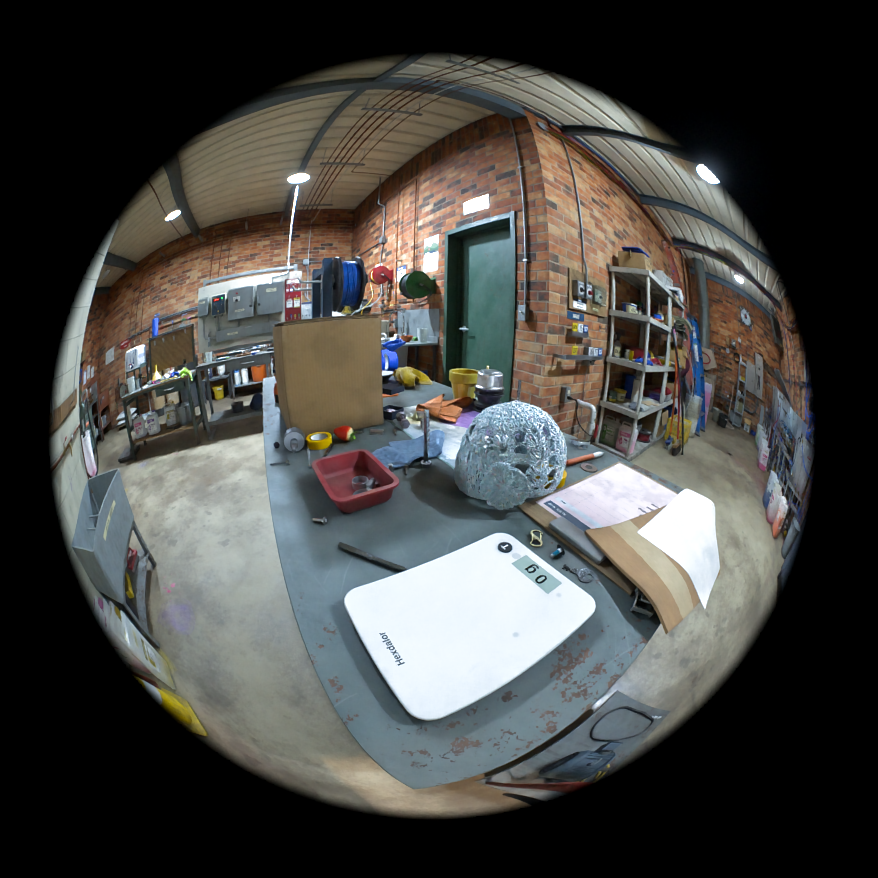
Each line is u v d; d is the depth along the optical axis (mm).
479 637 226
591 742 289
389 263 3715
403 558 349
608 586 282
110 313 2025
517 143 1384
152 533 1243
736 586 689
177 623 726
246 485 1999
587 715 526
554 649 217
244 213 3337
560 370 2088
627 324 2506
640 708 341
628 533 355
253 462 2351
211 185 1588
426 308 3146
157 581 902
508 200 1776
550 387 2084
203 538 1377
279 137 1235
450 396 1046
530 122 1105
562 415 2280
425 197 2659
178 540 1287
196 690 363
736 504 1496
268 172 2151
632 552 313
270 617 1003
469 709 164
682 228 2307
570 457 611
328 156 2235
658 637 773
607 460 595
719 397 4418
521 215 1738
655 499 433
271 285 2818
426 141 2137
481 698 165
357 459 551
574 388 2260
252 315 2831
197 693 343
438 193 2453
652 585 244
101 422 2415
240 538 1456
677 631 740
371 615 248
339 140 1843
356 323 650
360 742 121
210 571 1155
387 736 133
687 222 1917
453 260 2651
